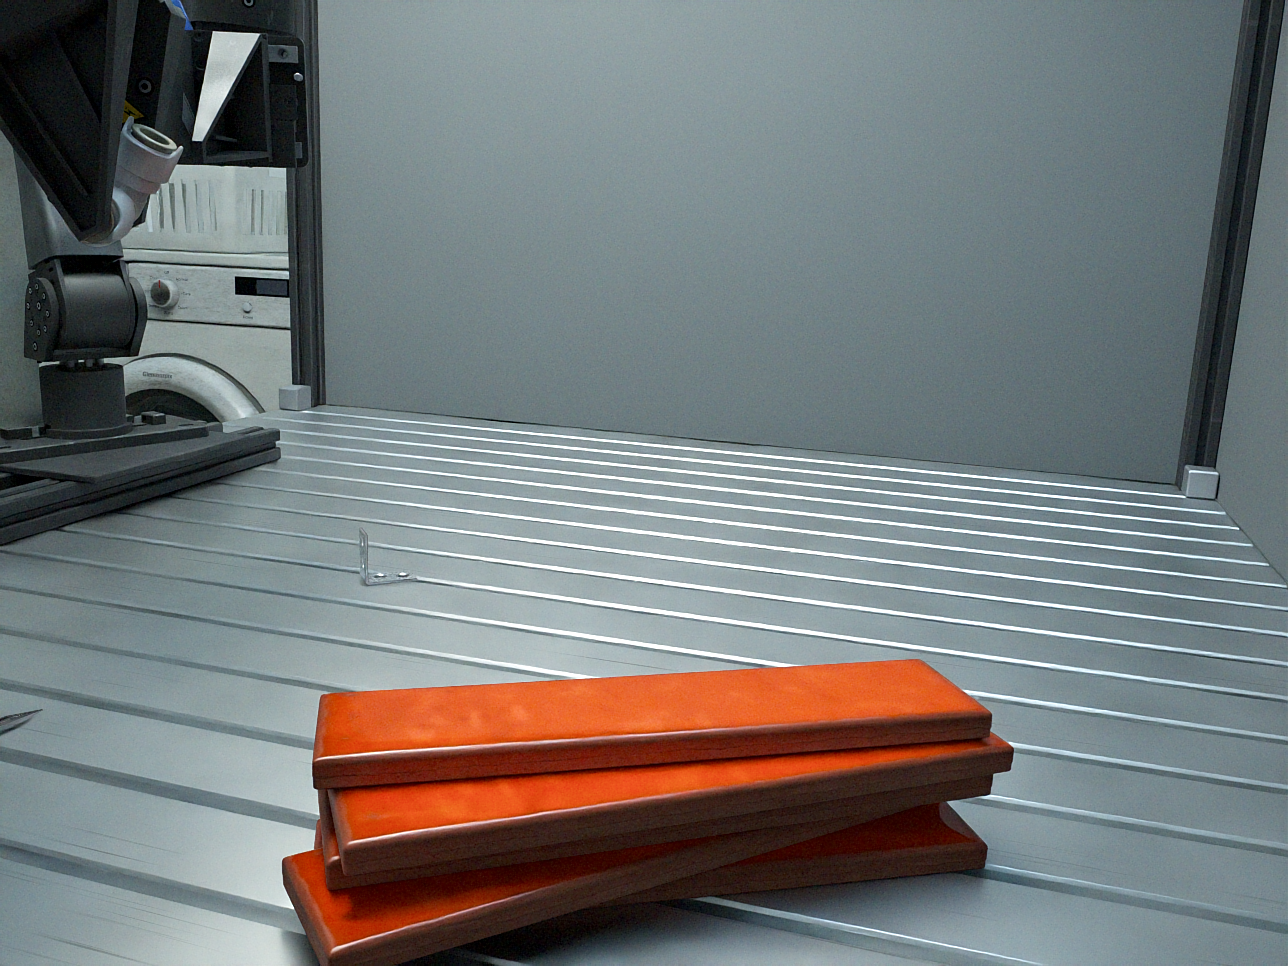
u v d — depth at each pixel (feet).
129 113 1.563
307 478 3.326
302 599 2.287
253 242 6.583
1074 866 1.421
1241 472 3.252
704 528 2.955
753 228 3.973
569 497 3.228
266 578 2.408
